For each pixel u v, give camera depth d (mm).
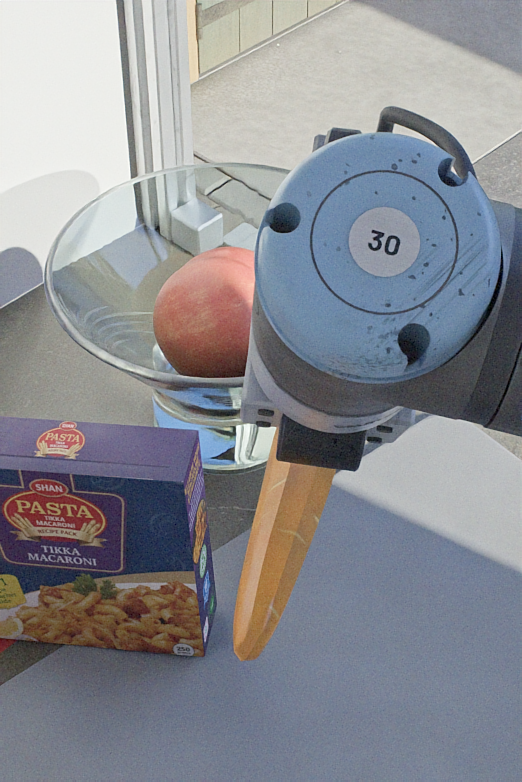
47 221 946
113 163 966
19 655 745
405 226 349
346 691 722
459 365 367
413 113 466
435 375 371
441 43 2895
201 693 722
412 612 759
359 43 2897
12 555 703
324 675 730
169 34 910
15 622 738
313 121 2683
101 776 687
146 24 891
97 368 909
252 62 2843
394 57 2855
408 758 694
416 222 349
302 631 750
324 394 403
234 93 2757
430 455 845
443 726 707
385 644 744
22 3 837
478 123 2676
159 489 655
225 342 773
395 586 772
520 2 3021
